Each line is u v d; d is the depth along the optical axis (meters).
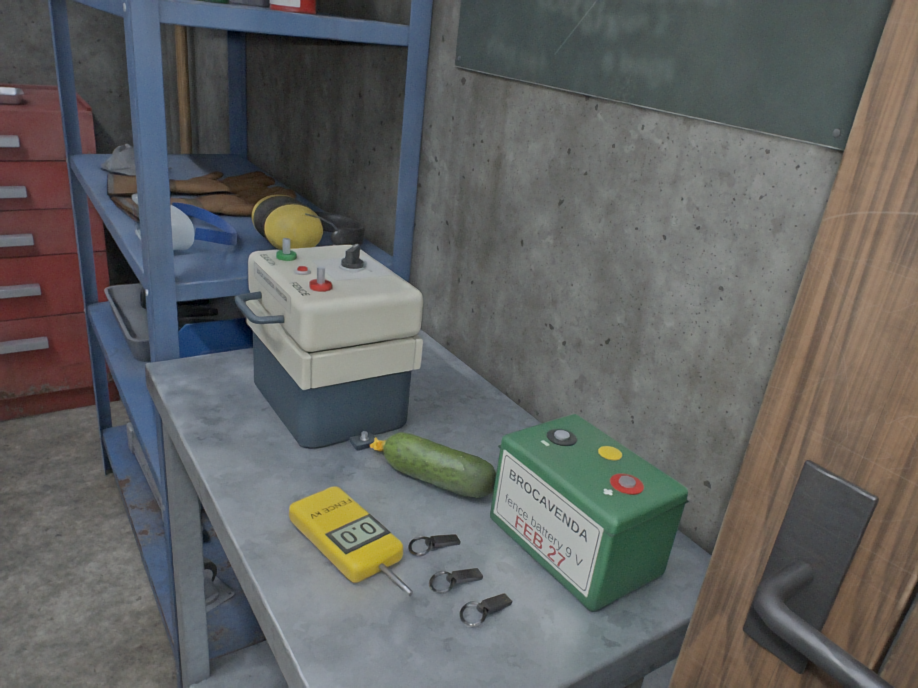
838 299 0.398
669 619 0.666
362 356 0.831
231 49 1.774
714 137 0.685
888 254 0.374
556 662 0.606
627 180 0.785
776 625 0.396
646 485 0.672
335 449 0.859
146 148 0.919
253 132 1.807
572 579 0.672
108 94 2.401
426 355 1.125
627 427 0.840
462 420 0.955
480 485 0.777
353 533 0.688
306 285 0.819
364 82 1.268
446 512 0.774
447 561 0.704
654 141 0.746
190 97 2.269
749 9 0.631
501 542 0.739
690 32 0.685
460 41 1.000
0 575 1.650
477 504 0.792
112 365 1.551
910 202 0.361
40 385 2.194
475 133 1.010
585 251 0.857
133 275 2.687
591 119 0.817
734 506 0.477
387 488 0.801
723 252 0.695
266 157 1.753
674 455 0.785
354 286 0.833
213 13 0.901
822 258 0.402
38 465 2.032
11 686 1.399
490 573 0.695
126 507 1.708
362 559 0.660
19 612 1.562
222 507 0.740
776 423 0.442
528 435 0.730
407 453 0.807
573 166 0.853
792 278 0.639
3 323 2.066
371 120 1.266
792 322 0.422
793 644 0.390
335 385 0.831
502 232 0.990
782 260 0.644
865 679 0.363
